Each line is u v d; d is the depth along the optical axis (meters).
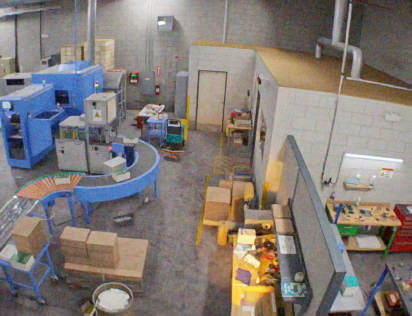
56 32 11.786
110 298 3.726
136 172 6.383
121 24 11.593
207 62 10.326
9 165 7.831
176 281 5.004
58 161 7.830
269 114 5.866
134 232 6.062
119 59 12.193
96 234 4.521
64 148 7.664
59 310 4.113
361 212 5.419
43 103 8.149
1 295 4.088
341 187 5.619
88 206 6.689
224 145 10.248
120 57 12.157
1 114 7.205
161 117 9.560
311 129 5.215
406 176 5.432
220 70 10.409
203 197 7.408
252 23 11.311
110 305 3.625
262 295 3.688
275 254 4.369
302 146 5.350
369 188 5.409
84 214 6.387
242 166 7.329
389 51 8.735
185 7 11.213
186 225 6.409
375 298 4.414
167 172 8.376
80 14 11.453
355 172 5.477
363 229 5.980
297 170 4.334
